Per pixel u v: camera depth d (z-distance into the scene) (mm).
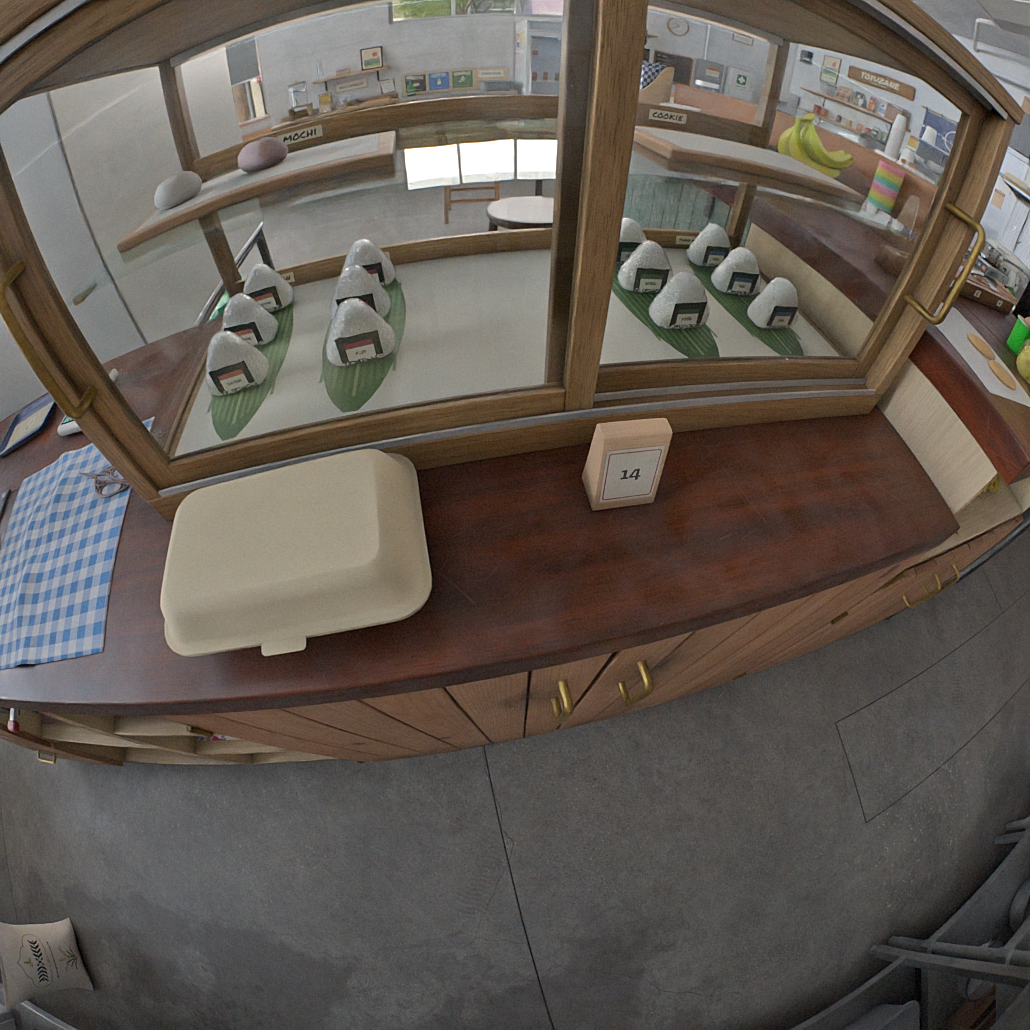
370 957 747
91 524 374
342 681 308
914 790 942
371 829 953
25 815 678
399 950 769
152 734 509
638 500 394
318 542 284
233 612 262
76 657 289
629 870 912
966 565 879
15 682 256
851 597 529
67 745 650
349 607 285
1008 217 1195
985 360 381
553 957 778
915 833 858
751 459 437
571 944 800
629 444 339
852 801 960
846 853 872
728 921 808
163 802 899
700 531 387
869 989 465
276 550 279
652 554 374
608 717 1028
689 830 964
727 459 436
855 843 884
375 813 978
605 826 979
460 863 919
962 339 401
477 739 833
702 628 384
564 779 1048
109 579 338
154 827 846
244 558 275
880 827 897
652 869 910
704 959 749
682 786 1031
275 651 274
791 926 770
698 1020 627
